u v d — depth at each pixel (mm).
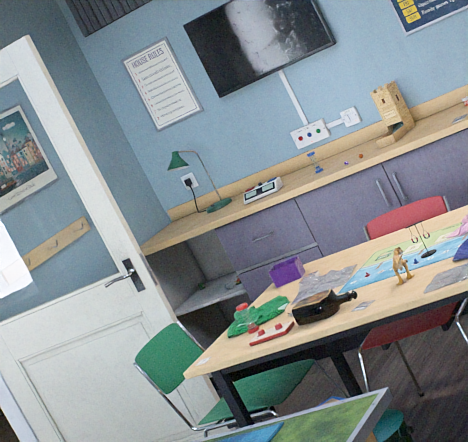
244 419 4016
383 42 5718
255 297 5957
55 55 6297
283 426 2542
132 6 6212
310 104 6014
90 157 4717
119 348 4951
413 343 5527
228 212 5917
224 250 6550
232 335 4148
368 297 3770
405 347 5530
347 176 5483
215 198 6444
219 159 6371
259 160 6265
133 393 5004
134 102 6475
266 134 6189
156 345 4552
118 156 6466
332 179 5493
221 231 5901
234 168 6350
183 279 6504
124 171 6467
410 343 5549
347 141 5973
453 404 4585
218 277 6629
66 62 6356
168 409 4968
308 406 5409
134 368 4959
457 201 5285
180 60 6252
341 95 5920
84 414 5135
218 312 6673
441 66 5632
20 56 4649
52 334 5044
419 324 4254
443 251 3839
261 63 5971
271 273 4509
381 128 5864
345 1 5725
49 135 4723
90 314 4939
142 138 6538
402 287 3686
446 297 3456
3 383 5283
